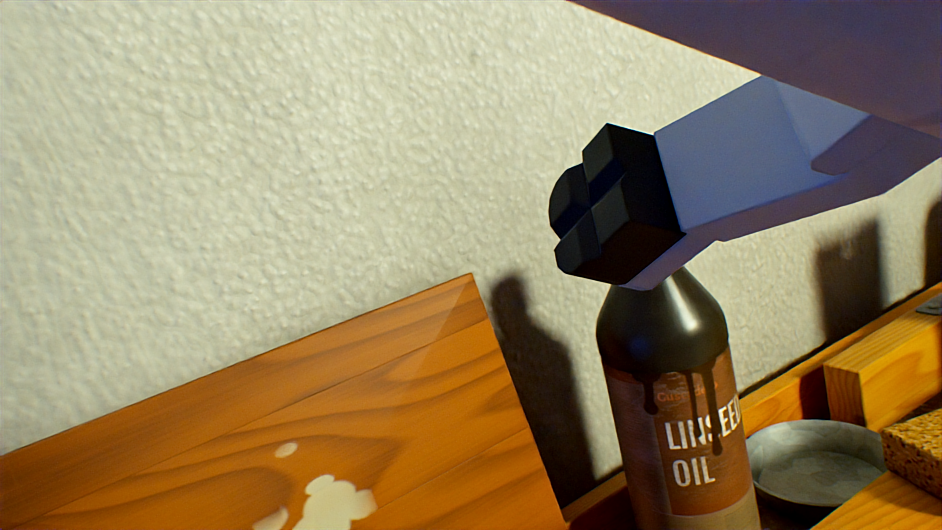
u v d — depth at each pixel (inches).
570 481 21.10
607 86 20.31
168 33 14.26
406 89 17.09
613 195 3.81
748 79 23.23
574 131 19.79
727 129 3.85
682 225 3.76
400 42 16.89
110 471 13.95
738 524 16.58
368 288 17.07
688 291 15.70
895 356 22.44
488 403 17.66
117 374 14.44
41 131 13.37
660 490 16.48
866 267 27.64
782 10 2.15
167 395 14.55
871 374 21.86
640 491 17.00
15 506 13.28
